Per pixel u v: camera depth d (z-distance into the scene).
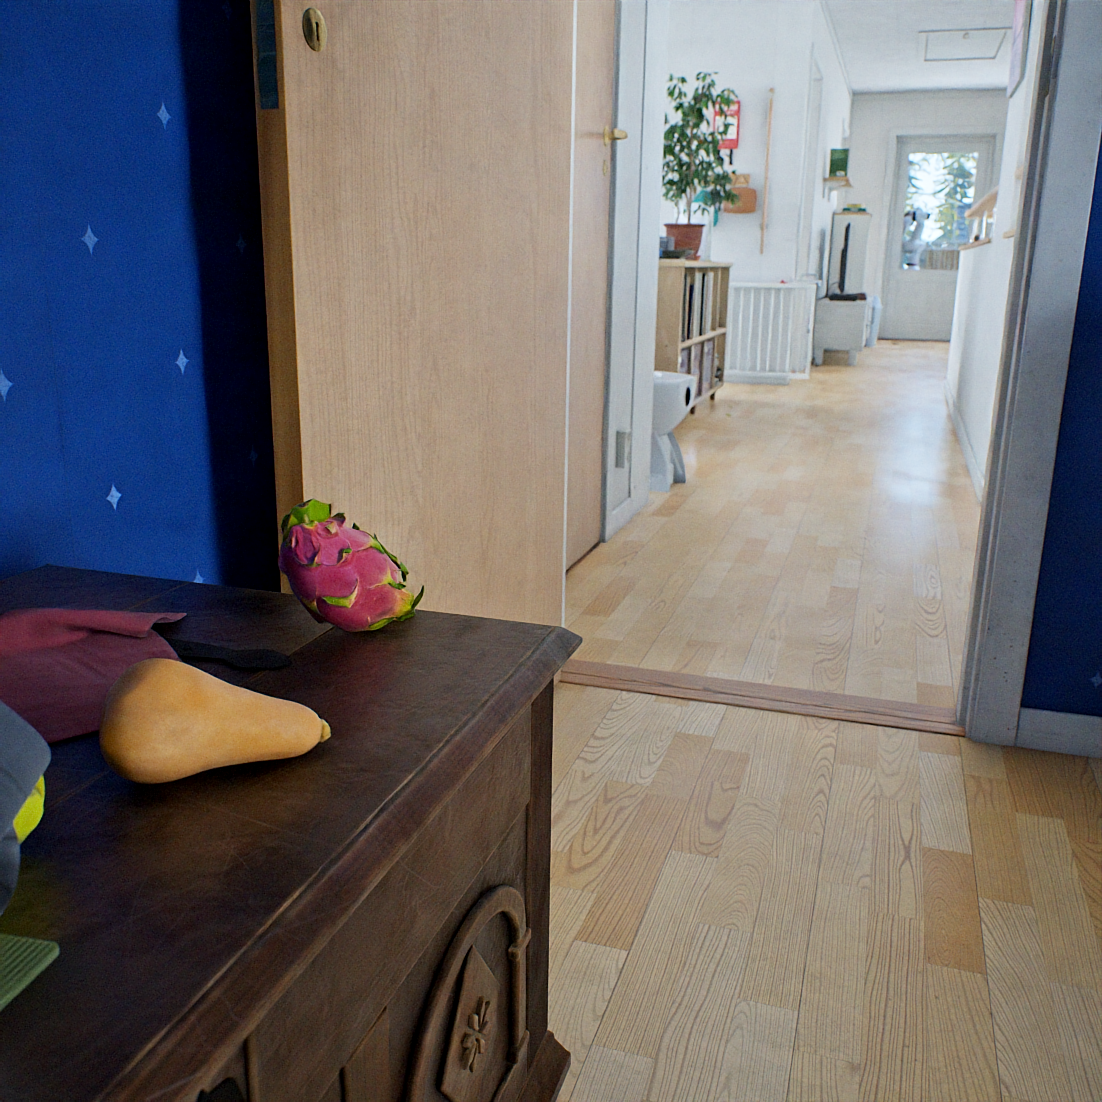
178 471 1.241
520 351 1.692
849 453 4.589
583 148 2.542
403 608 0.830
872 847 1.482
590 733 1.825
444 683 0.721
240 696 0.582
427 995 0.657
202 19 1.205
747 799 1.609
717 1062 1.079
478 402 1.581
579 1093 1.035
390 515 1.392
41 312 1.020
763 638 2.303
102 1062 0.378
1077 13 1.518
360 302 1.272
